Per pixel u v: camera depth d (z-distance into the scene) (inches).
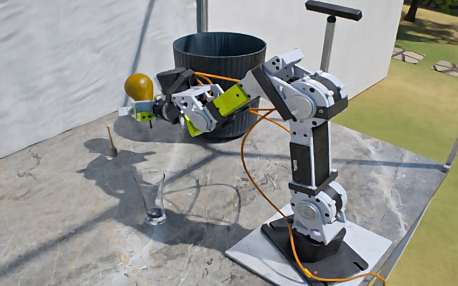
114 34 46.30
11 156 42.18
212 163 41.94
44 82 42.08
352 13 38.68
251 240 31.67
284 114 24.03
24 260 29.14
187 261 30.09
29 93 41.29
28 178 38.74
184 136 46.66
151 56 52.46
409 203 36.31
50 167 40.58
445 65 153.30
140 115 34.05
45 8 38.10
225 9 62.51
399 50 167.55
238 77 39.82
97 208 35.21
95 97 48.53
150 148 44.26
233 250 30.67
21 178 38.68
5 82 38.53
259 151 44.10
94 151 43.50
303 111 22.89
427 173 40.65
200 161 42.22
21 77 39.73
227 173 40.43
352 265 28.74
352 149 44.73
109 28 45.37
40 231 32.18
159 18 50.20
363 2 98.22
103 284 27.67
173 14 51.71
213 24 62.18
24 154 42.61
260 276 28.88
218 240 32.20
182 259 30.26
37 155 42.51
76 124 48.08
